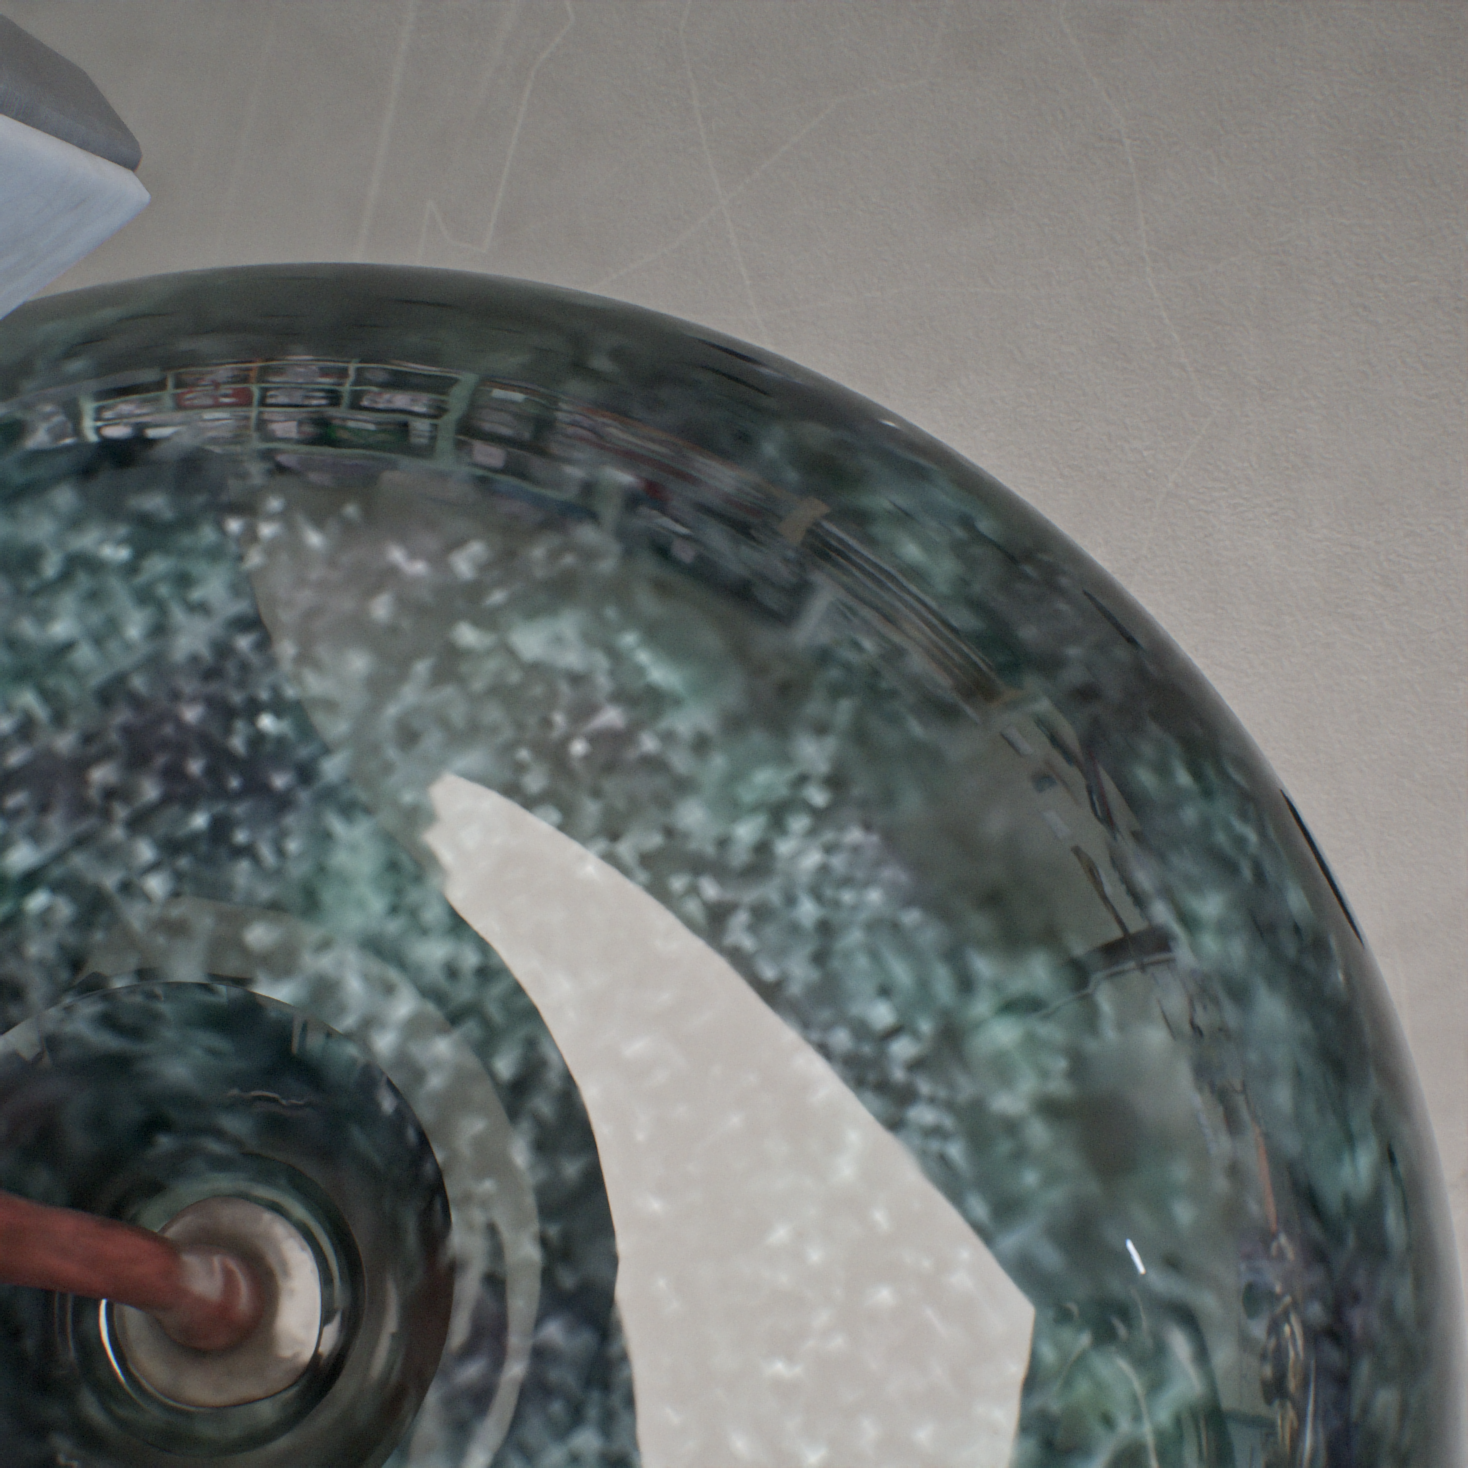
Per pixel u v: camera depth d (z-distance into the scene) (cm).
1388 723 17.4
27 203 8.2
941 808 9.2
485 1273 8.7
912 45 18.7
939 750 9.3
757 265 18.4
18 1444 9.1
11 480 9.7
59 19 19.1
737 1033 8.8
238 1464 9.2
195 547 9.4
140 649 9.3
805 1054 8.8
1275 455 17.9
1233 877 9.8
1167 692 10.2
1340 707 17.4
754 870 9.0
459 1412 8.6
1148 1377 8.9
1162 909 9.4
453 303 10.4
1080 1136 9.0
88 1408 9.4
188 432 9.7
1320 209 18.2
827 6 18.8
